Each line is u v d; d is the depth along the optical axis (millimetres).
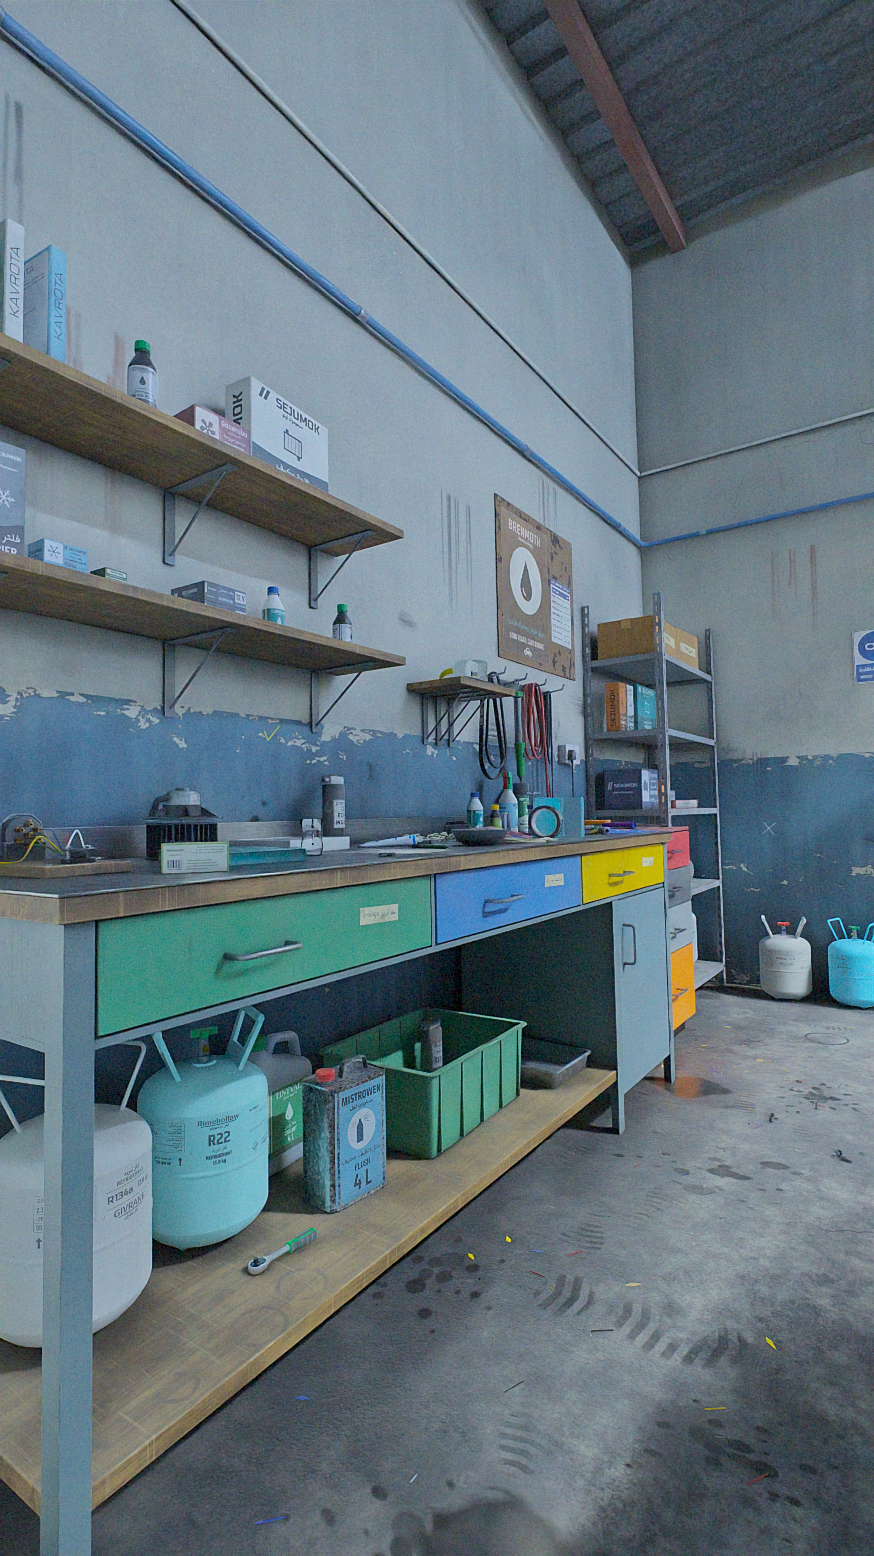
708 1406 1230
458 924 1588
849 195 3943
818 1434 1171
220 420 1665
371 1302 1507
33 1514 1062
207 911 1061
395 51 2631
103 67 1679
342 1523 1039
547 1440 1169
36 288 1315
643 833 2543
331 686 2201
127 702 1653
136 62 1751
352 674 2282
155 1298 1238
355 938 1317
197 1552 1002
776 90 3611
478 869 1665
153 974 986
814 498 3987
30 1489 898
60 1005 888
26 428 1468
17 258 1249
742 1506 1053
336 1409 1238
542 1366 1325
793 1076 2717
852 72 3521
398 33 2652
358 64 2452
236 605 1728
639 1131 2280
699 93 3625
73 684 1553
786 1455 1134
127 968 956
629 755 4205
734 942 4139
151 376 1480
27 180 1523
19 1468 918
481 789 2872
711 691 4234
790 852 3993
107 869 1169
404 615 2516
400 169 2622
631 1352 1355
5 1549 1011
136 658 1676
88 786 1569
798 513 4000
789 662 4029
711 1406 1229
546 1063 2339
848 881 3834
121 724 1638
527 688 3133
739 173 4075
